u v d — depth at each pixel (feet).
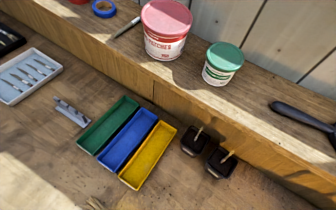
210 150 2.746
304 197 2.576
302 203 2.538
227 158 2.225
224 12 1.478
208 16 1.565
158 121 2.889
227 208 2.415
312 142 1.305
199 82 1.464
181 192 2.446
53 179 2.400
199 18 1.618
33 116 2.758
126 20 1.716
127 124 2.698
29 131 2.654
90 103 2.932
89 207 2.256
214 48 1.373
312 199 2.514
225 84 1.463
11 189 2.325
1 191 2.310
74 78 3.121
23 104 2.831
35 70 3.081
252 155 2.551
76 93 2.993
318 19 1.226
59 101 2.679
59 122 2.746
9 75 3.009
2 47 3.254
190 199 2.419
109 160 2.540
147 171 2.515
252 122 1.336
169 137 2.767
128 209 2.310
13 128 2.657
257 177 2.631
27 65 3.125
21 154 2.509
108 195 2.361
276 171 2.511
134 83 2.937
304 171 2.231
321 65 1.389
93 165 2.508
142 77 2.698
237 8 1.413
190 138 2.514
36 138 2.617
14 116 2.736
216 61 1.315
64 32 3.027
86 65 3.268
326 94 1.508
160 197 2.398
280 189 2.589
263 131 1.310
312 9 1.209
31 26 3.511
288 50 1.425
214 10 1.508
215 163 2.389
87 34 1.603
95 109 2.891
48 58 3.158
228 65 1.307
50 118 2.764
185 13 1.424
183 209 2.361
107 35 1.607
